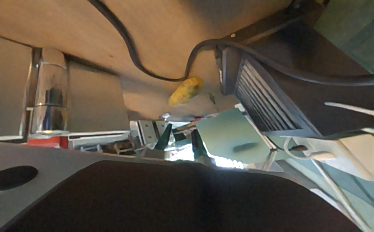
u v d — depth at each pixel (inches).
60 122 2.71
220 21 3.98
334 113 2.95
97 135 3.93
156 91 7.48
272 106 4.54
